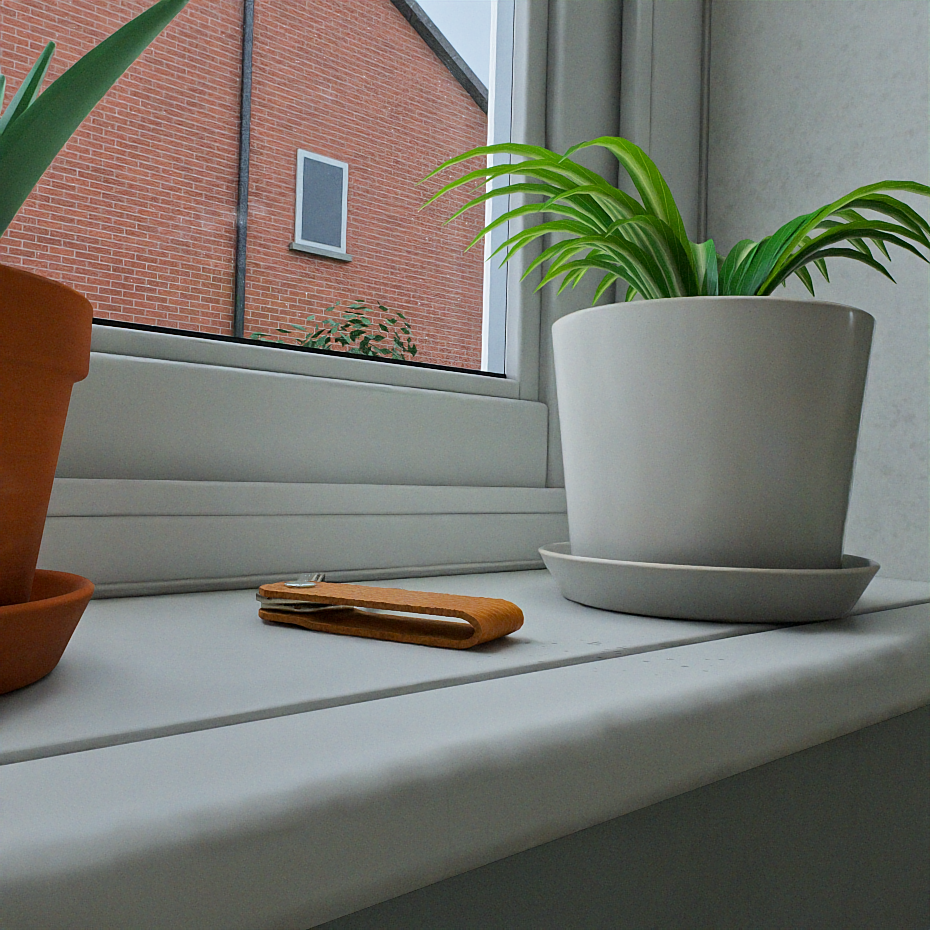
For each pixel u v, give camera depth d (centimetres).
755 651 25.1
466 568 43.2
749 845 29.6
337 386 41.0
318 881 13.3
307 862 13.2
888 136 48.2
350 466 41.5
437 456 44.9
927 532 46.0
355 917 19.2
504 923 22.1
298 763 14.3
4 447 17.8
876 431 48.2
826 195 50.7
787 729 22.3
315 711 17.4
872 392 48.4
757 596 29.4
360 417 41.8
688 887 27.3
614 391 31.6
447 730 16.4
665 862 26.5
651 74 53.7
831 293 50.3
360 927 19.2
